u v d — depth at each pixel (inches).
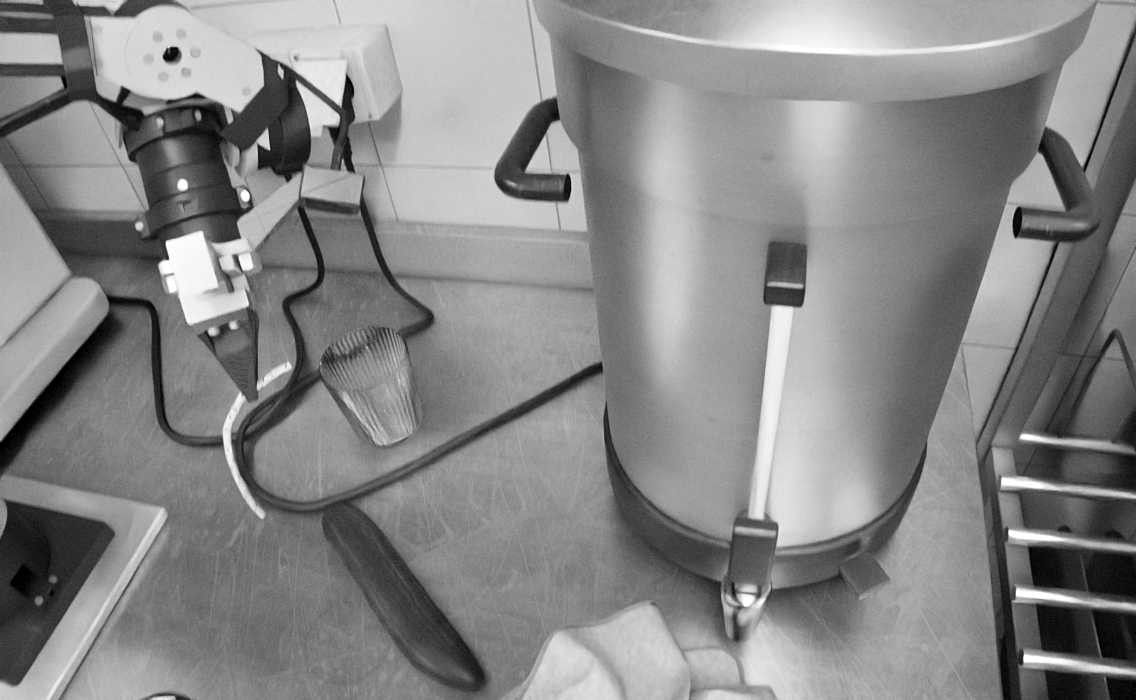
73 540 22.86
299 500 24.58
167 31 16.30
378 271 32.83
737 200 11.48
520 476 24.46
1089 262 23.27
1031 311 27.04
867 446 15.83
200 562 23.12
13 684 19.82
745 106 10.34
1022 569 26.26
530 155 16.72
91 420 28.27
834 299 12.71
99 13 16.21
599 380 27.10
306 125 19.97
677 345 14.84
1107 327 26.56
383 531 23.43
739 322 13.56
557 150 27.49
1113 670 22.64
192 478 25.66
